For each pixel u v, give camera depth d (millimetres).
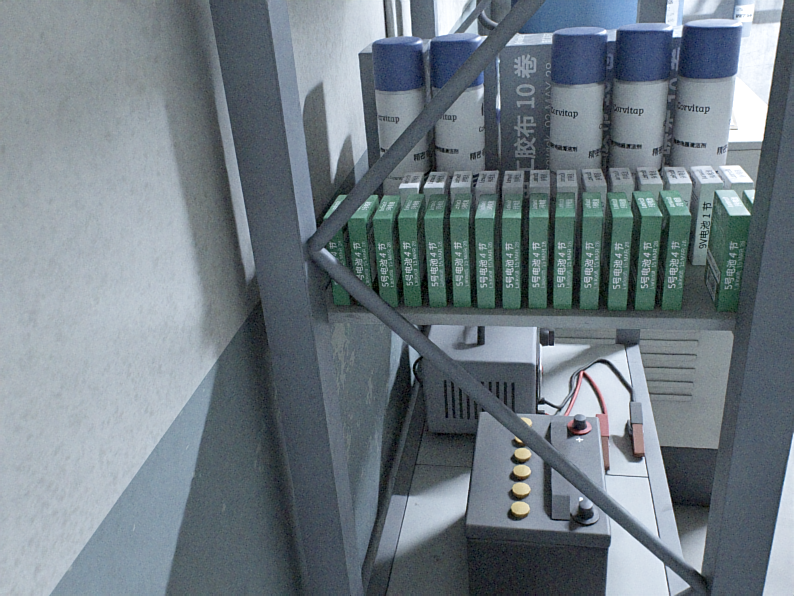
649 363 1921
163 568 547
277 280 661
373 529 1243
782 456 654
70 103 433
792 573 1877
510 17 547
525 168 904
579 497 984
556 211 664
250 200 631
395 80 807
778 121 543
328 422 729
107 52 470
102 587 471
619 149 807
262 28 565
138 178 507
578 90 777
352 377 1091
